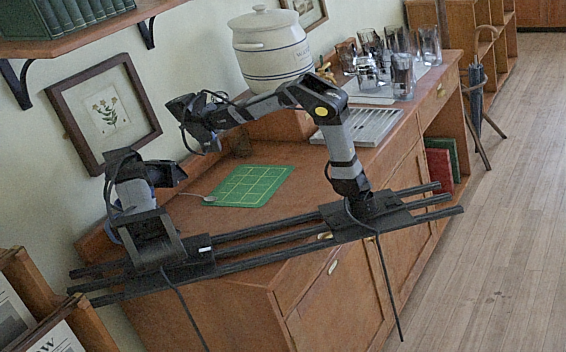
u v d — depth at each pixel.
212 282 1.474
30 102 1.438
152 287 1.425
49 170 1.510
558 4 5.074
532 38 5.165
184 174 1.635
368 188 1.584
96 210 1.646
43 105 1.486
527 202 2.998
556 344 2.183
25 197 1.456
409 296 2.482
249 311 1.534
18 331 1.269
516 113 3.901
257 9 1.954
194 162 1.909
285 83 1.439
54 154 1.520
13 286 1.307
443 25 3.096
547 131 3.640
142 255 1.185
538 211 2.921
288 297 1.560
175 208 1.775
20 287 1.301
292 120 2.034
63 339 1.267
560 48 4.882
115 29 1.370
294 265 1.578
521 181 3.174
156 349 1.775
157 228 1.233
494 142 3.583
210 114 1.535
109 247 1.624
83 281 1.621
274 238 1.561
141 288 1.425
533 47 4.965
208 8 2.011
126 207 1.253
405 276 2.347
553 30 5.245
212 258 1.494
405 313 2.398
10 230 1.426
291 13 1.990
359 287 1.970
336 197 1.742
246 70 2.004
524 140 3.569
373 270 2.044
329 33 2.763
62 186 1.546
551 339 2.206
